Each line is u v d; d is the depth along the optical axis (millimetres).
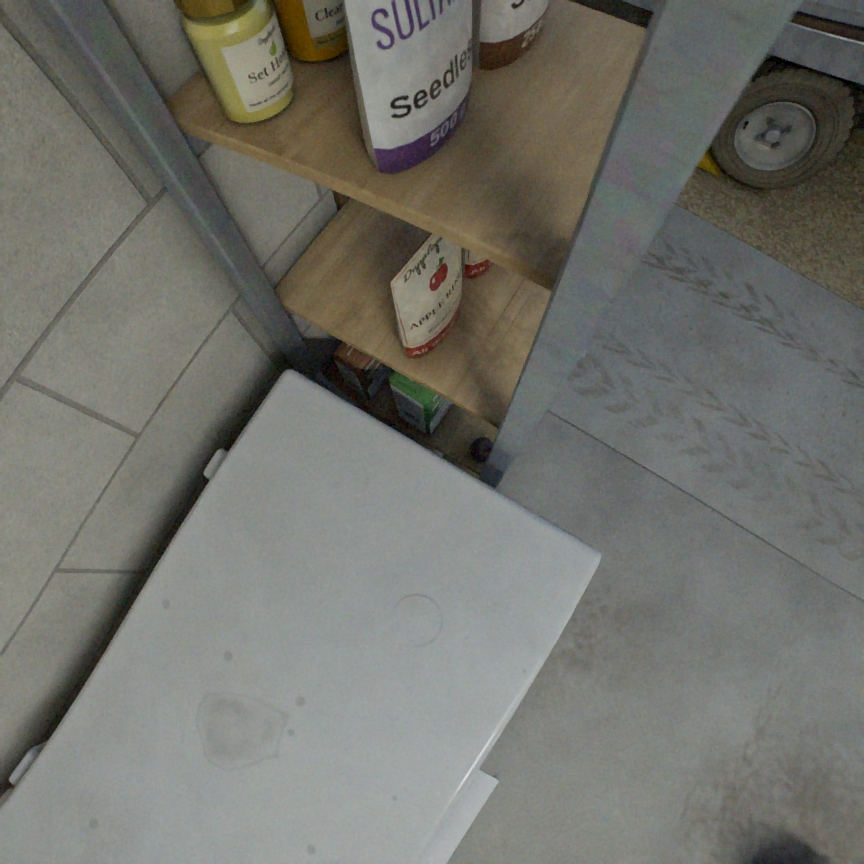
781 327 1598
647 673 1319
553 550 609
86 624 688
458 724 556
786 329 1595
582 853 1188
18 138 308
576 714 1299
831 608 1335
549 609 589
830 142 1440
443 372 677
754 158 1663
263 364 822
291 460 651
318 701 568
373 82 263
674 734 1266
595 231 209
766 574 1375
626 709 1295
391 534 621
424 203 336
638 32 389
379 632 590
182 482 771
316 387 680
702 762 1239
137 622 599
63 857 522
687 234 1712
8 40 280
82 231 390
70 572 601
